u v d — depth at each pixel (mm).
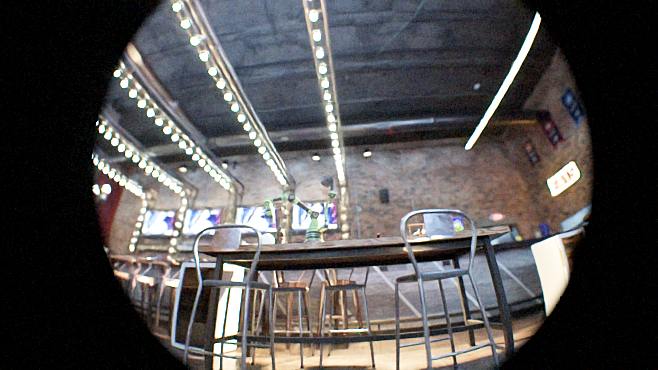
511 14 4161
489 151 7687
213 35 3182
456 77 5758
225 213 7264
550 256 1969
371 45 4957
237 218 6742
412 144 8110
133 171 8627
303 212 6669
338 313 2790
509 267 3080
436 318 2707
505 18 4224
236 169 8171
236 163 8318
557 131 5312
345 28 4592
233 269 2246
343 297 2490
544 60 5095
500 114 5598
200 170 8298
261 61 5159
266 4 4048
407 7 4218
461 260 3221
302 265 2196
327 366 1573
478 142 7905
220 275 1575
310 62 5275
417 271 1133
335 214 6571
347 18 4356
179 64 4968
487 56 5171
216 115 6561
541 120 5575
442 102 6549
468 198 6850
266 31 4486
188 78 5245
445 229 1248
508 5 3987
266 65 5161
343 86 5941
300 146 8152
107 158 6189
